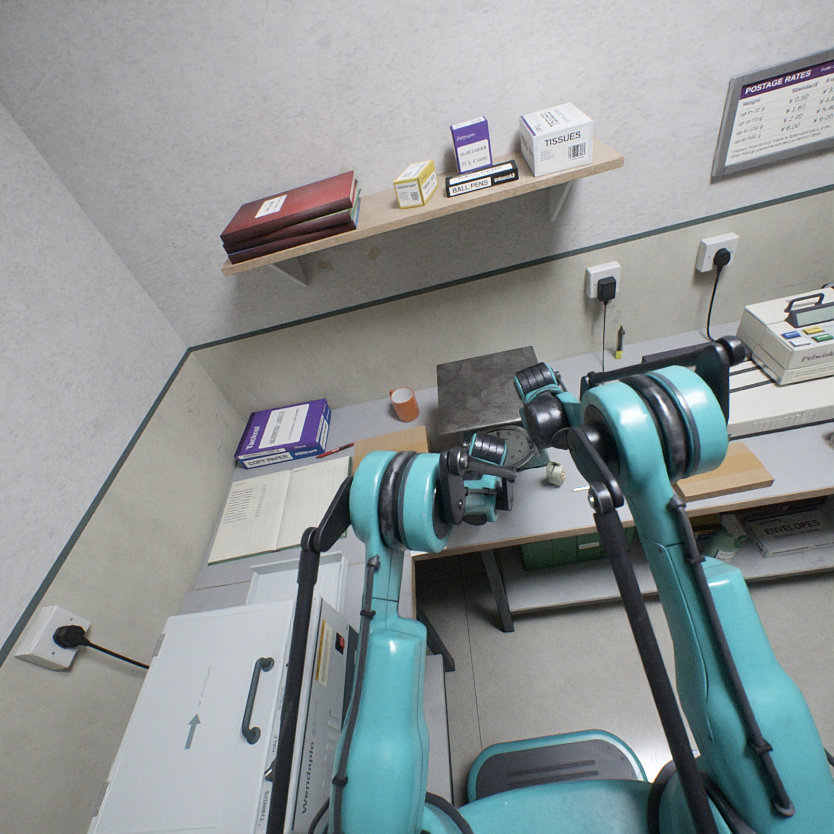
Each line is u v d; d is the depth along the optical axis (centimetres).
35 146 100.5
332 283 126.9
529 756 117.9
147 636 103.1
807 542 137.0
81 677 86.3
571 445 39.0
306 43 89.8
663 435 34.2
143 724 72.2
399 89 95.8
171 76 92.7
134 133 99.5
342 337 140.0
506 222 116.7
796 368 105.2
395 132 101.4
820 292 112.0
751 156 106.7
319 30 88.5
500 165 92.6
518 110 99.3
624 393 35.8
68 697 83.1
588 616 160.7
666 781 50.2
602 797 50.7
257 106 96.9
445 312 135.1
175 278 124.0
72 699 83.8
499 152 105.1
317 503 128.9
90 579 92.2
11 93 93.6
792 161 109.0
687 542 33.5
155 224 113.5
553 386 73.3
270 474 142.9
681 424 34.2
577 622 160.2
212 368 146.6
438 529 41.0
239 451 145.7
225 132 100.0
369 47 90.6
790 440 106.7
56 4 84.4
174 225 113.9
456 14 87.6
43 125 97.8
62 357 96.5
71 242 105.0
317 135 101.2
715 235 121.5
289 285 126.8
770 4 88.4
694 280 130.8
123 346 114.2
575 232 119.3
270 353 143.3
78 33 87.4
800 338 103.1
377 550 40.8
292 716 38.1
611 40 91.4
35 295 93.3
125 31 87.5
